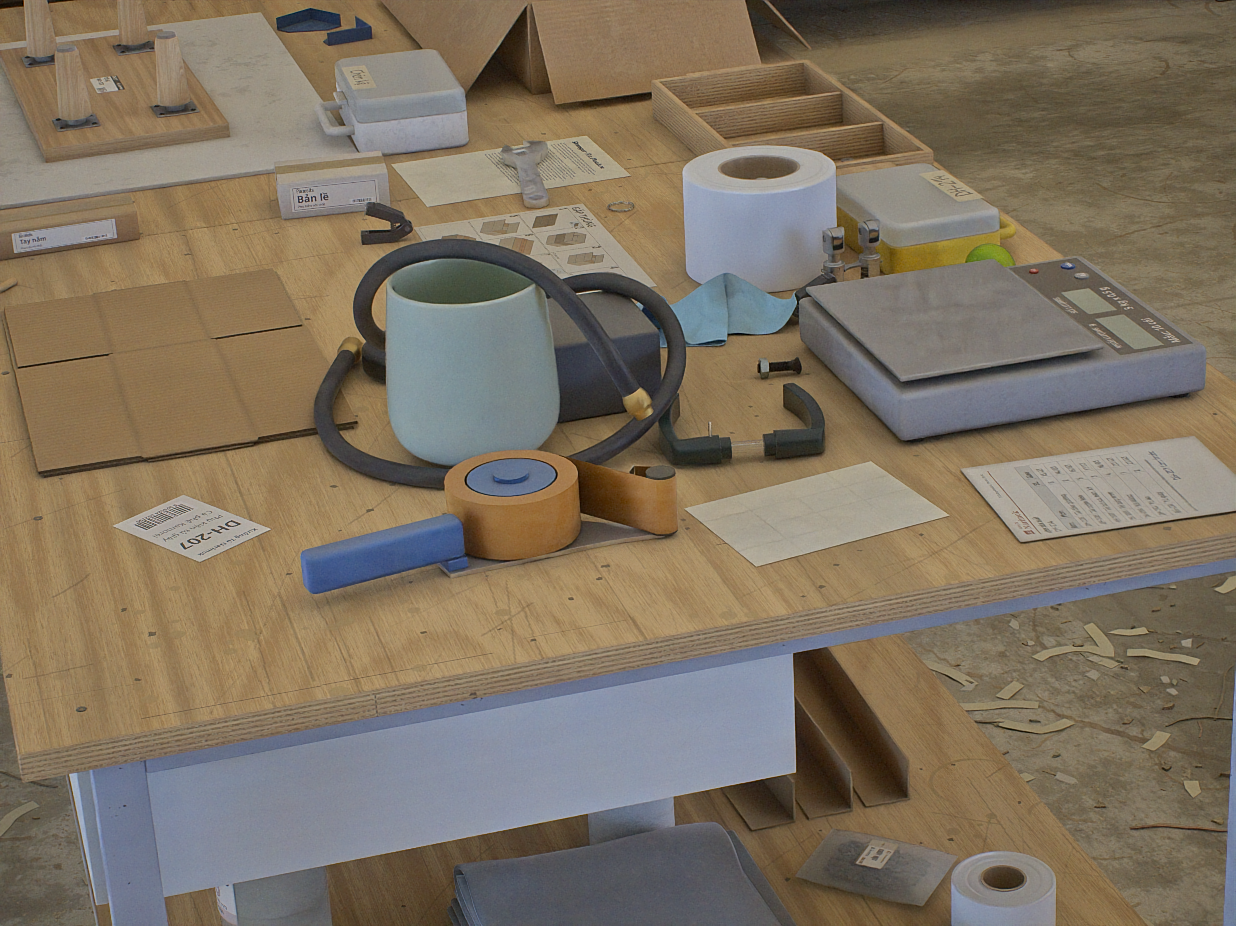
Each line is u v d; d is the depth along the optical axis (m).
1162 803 3.277
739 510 2.224
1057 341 2.360
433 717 2.059
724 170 2.730
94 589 2.153
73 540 2.239
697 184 2.673
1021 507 2.202
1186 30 6.392
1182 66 6.122
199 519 2.263
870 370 2.364
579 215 2.927
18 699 1.993
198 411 2.460
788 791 2.866
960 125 5.805
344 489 2.305
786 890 2.751
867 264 2.665
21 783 3.462
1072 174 5.466
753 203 2.645
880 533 2.171
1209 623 3.691
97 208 2.928
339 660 2.022
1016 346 2.354
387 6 3.734
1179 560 2.138
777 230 2.657
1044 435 2.332
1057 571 2.109
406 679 1.990
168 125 3.236
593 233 2.871
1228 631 3.667
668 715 2.190
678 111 3.138
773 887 2.758
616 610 2.073
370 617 2.084
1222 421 2.340
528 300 2.265
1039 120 5.808
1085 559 2.113
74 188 3.089
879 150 3.052
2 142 3.269
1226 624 3.686
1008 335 2.379
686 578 2.117
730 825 2.870
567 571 2.139
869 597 2.072
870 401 2.374
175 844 2.107
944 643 3.677
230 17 3.761
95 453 2.384
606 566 2.144
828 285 2.516
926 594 2.083
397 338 2.276
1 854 3.308
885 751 2.951
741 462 2.313
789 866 2.792
